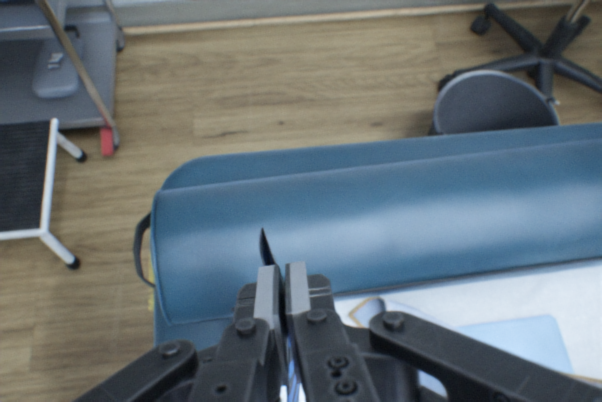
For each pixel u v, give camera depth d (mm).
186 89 1544
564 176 537
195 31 1637
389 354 117
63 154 1445
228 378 101
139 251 547
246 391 96
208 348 131
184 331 546
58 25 1033
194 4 1561
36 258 1320
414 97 1550
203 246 500
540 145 649
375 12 1661
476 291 566
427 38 1644
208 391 97
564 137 655
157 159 1445
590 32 1669
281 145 1472
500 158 561
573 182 534
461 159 566
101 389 111
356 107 1531
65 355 1224
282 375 140
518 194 528
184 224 506
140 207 1384
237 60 1593
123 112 1506
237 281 505
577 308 561
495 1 1688
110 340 1240
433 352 108
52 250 1330
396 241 514
